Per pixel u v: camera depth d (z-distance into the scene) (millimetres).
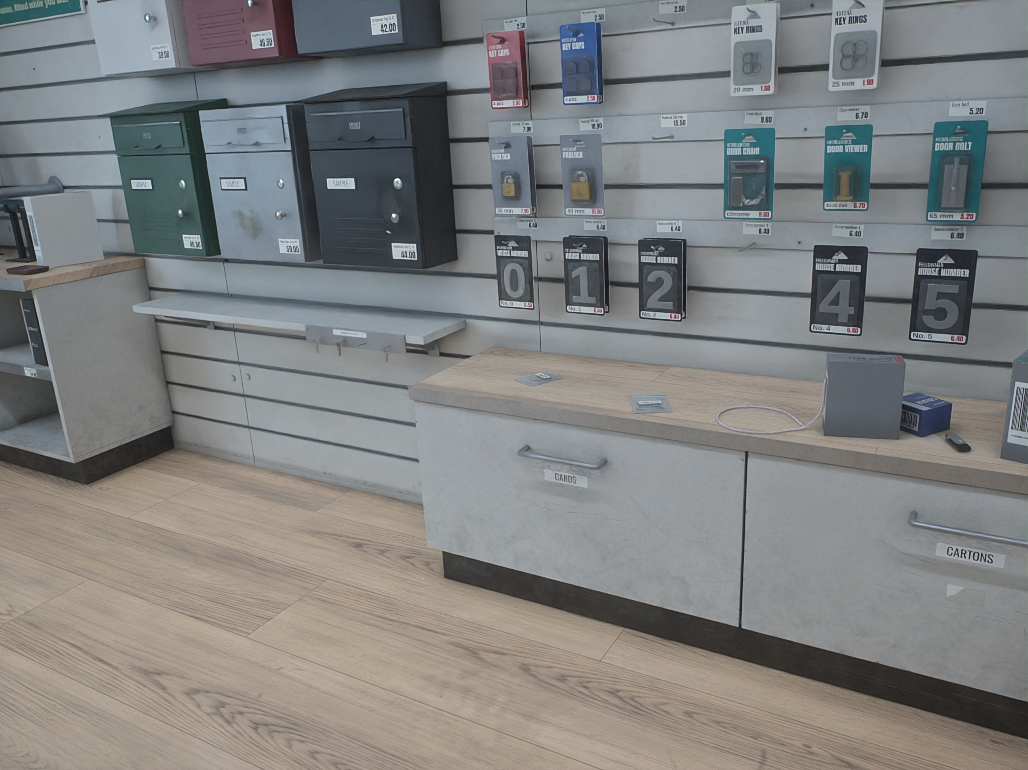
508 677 1523
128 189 2241
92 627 1743
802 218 1530
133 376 2526
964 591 1260
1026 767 1262
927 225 1427
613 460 1506
